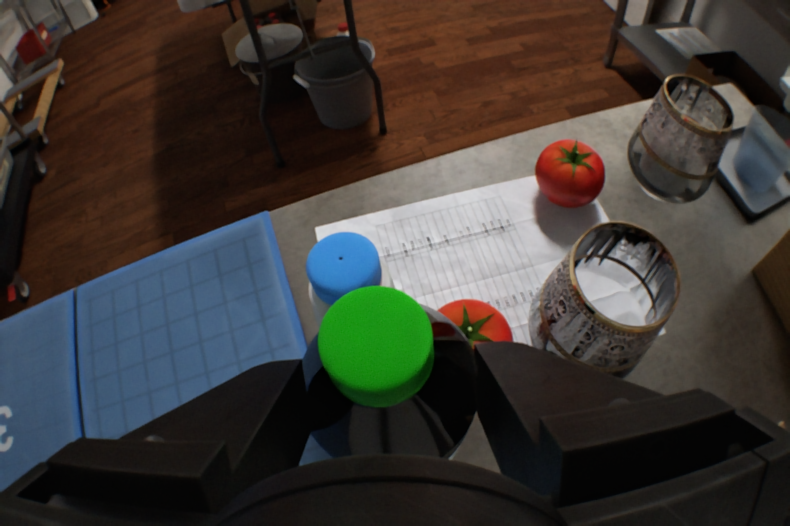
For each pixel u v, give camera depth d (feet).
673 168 1.047
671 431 0.205
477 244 1.191
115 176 5.650
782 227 1.128
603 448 0.206
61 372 1.072
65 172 5.868
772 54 4.269
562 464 0.207
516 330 1.068
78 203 5.497
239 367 1.049
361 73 4.829
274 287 1.146
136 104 6.420
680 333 1.015
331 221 1.267
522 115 5.481
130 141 5.975
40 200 5.655
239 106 6.031
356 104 5.250
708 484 0.173
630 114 1.393
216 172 5.442
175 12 7.921
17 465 0.937
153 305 1.151
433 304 1.120
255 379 0.430
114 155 5.874
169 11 8.000
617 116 1.391
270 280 1.157
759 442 0.201
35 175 5.966
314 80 4.819
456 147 5.284
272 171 5.349
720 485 0.171
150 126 6.078
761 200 1.173
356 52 4.373
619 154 1.308
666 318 0.702
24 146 5.525
